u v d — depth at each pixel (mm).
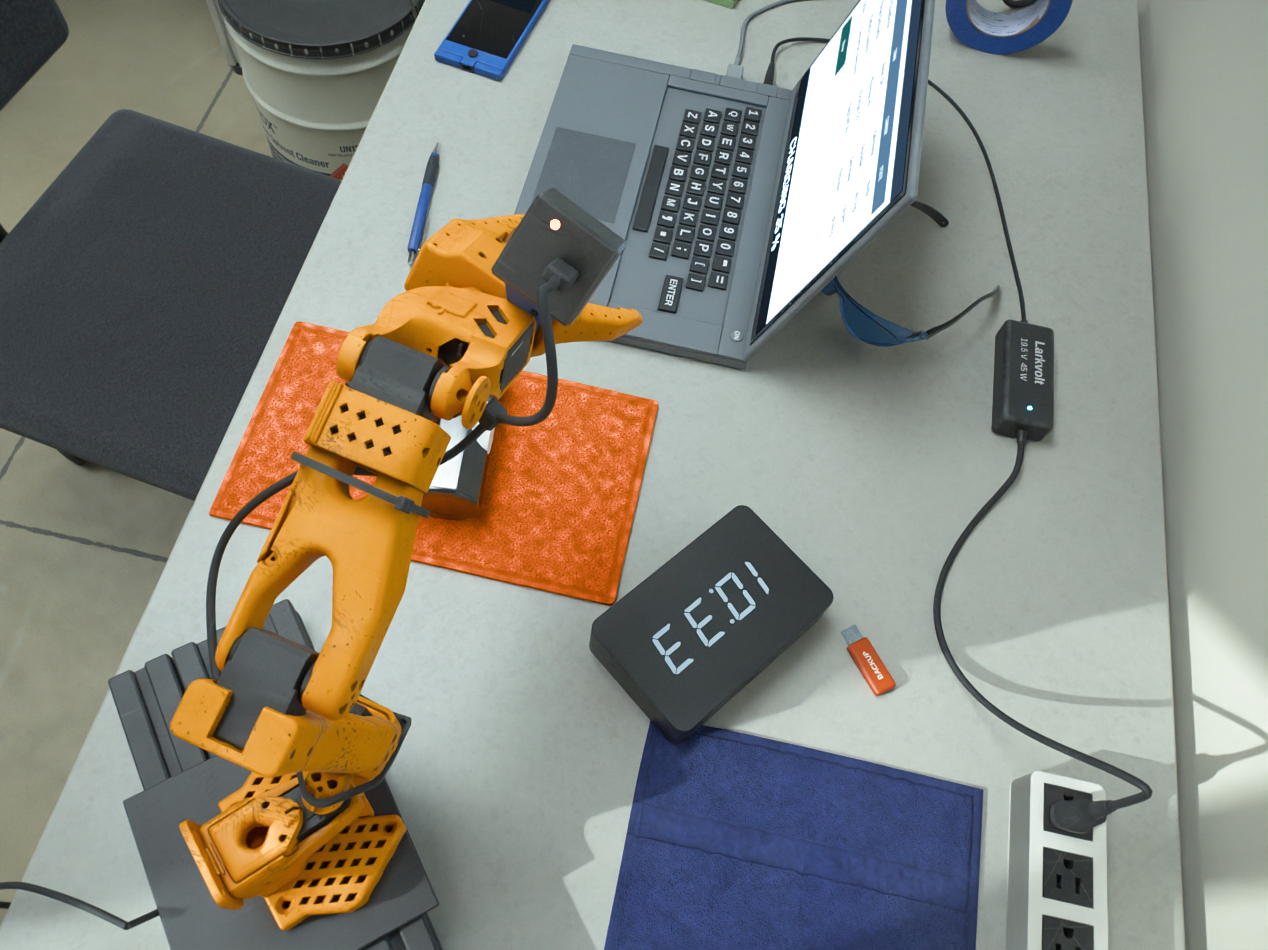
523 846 652
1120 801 591
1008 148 979
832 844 665
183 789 608
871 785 685
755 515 730
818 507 782
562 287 403
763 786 679
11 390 1086
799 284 749
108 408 1085
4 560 1480
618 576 739
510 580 731
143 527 1520
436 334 438
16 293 1143
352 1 1511
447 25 997
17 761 1353
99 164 1238
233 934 574
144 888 624
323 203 1237
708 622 689
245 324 1147
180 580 716
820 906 647
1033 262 914
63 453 1535
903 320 872
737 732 695
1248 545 721
